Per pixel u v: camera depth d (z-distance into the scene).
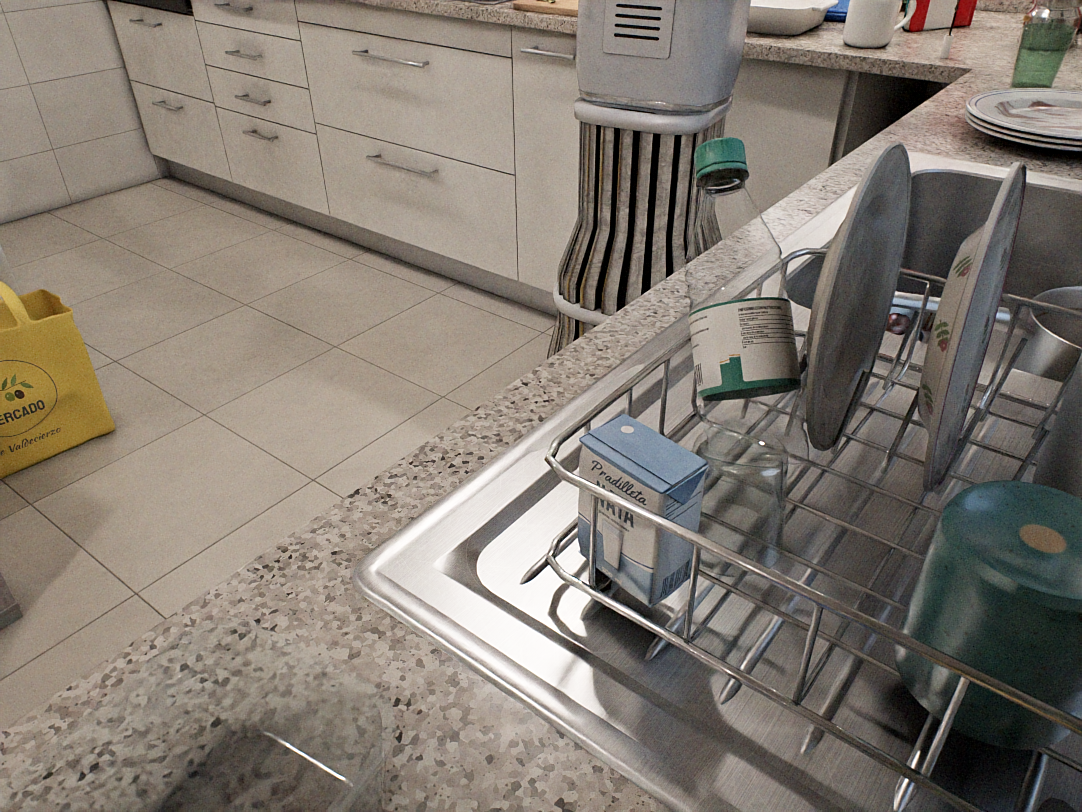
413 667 0.450
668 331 0.744
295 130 2.959
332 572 0.509
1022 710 0.370
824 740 0.417
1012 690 0.322
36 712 0.432
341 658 0.456
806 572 0.507
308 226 3.297
